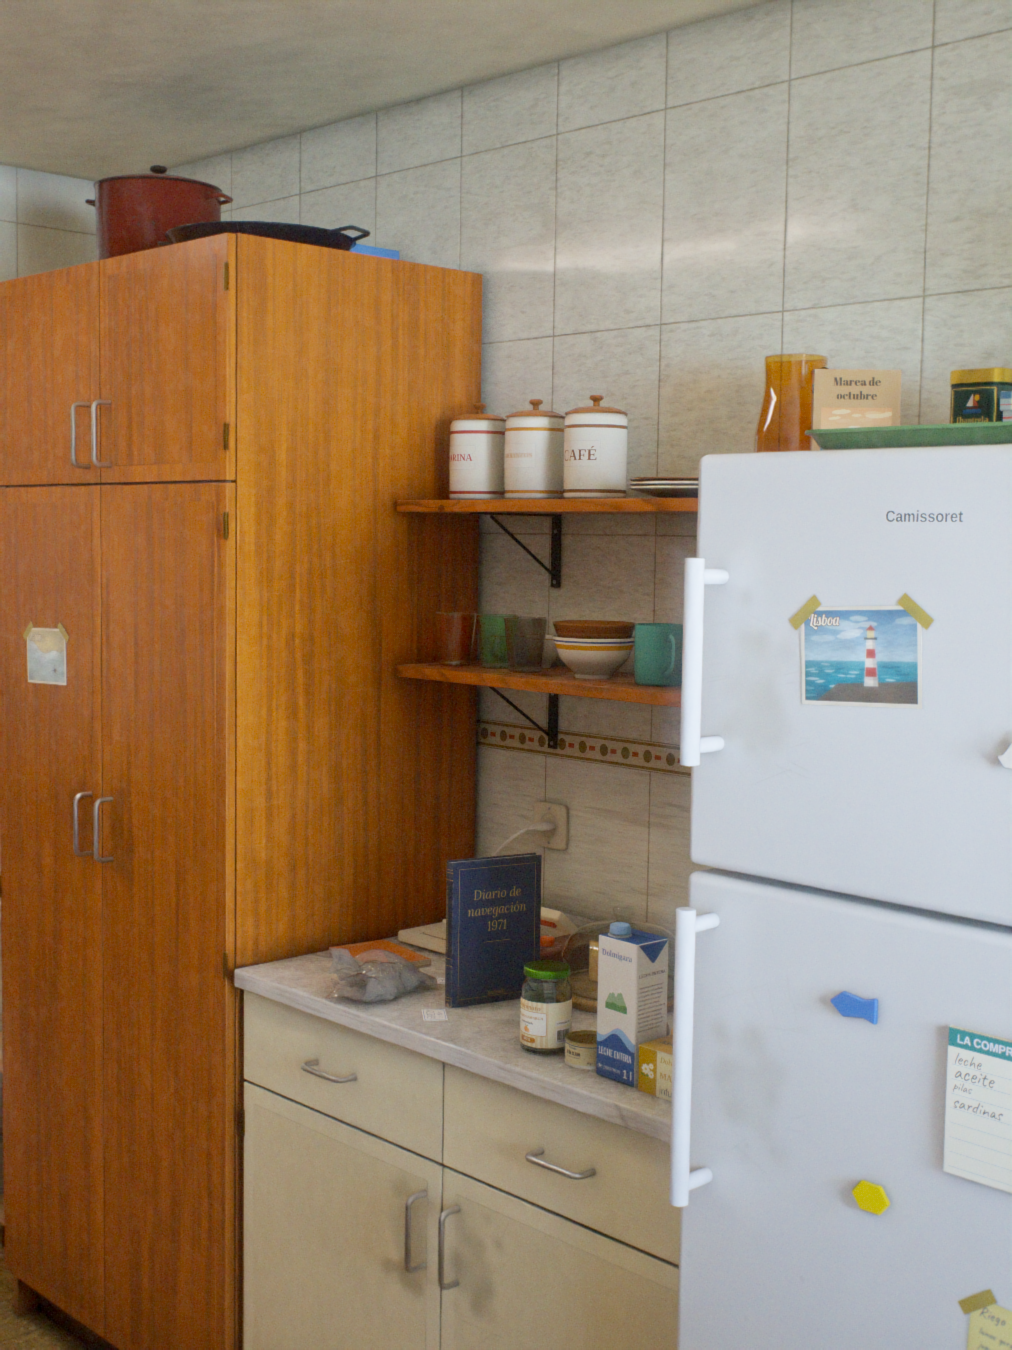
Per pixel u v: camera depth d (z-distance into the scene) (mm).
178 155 3627
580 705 2900
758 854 1821
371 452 2857
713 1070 1883
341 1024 2503
